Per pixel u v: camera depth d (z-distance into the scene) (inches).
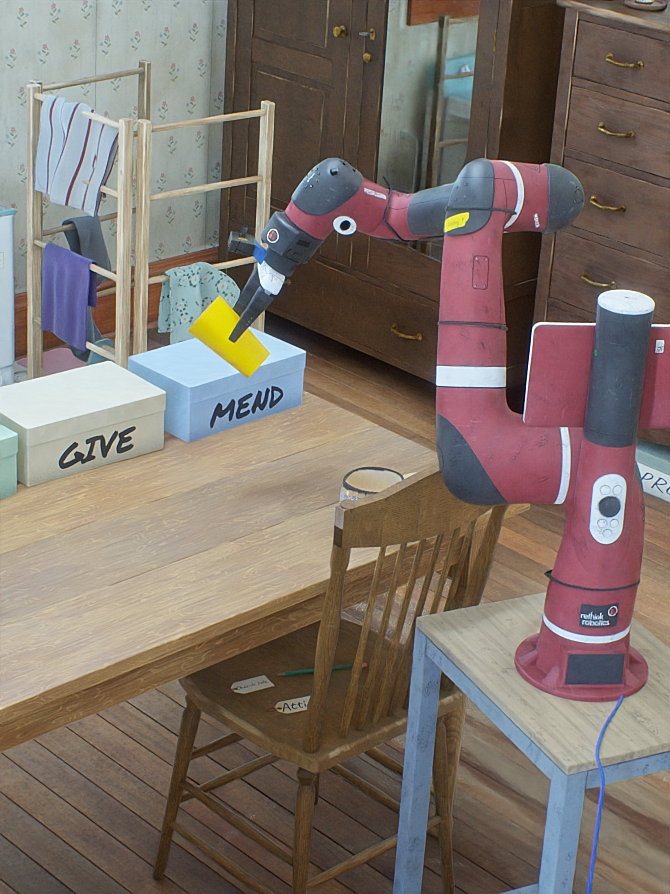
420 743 130.19
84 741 165.33
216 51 246.72
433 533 126.96
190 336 204.70
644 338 113.25
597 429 115.41
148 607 125.82
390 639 183.91
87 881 148.18
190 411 148.16
